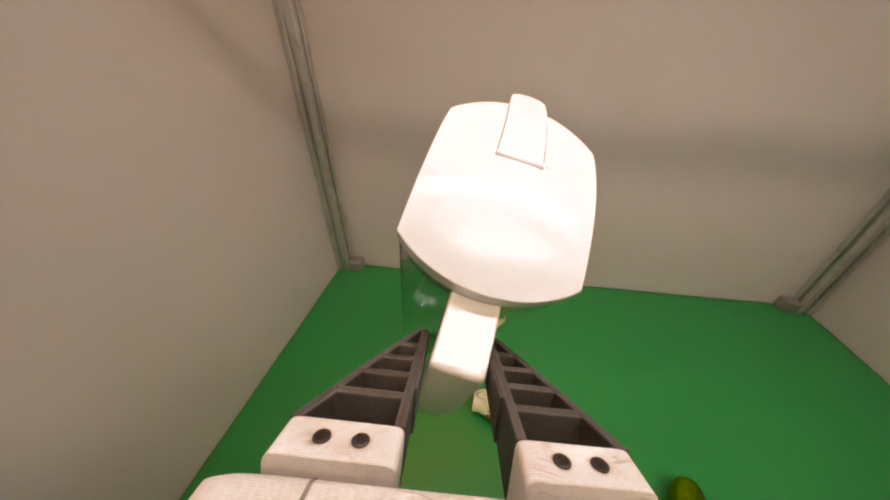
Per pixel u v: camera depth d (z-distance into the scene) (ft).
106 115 1.144
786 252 2.616
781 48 1.855
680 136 2.208
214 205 1.655
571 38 1.963
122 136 1.202
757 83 1.971
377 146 2.535
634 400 2.094
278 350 2.321
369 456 0.223
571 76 2.082
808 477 1.720
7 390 0.946
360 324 2.609
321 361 2.298
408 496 0.187
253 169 1.914
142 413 1.365
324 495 0.182
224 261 1.753
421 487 1.656
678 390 2.161
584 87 2.110
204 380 1.682
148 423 1.395
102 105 1.129
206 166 1.586
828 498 1.637
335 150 2.600
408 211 0.443
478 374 0.394
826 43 1.813
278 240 2.215
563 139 0.540
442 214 0.432
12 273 0.939
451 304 0.431
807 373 2.291
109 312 1.209
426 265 0.423
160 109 1.335
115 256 1.214
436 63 2.139
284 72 2.119
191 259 1.546
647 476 1.718
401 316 2.696
